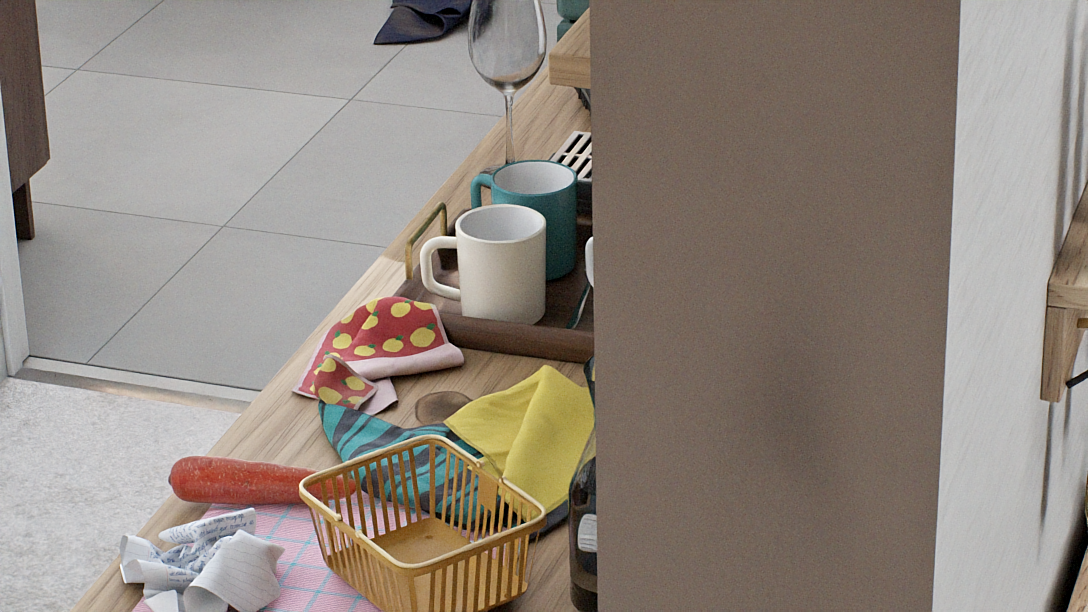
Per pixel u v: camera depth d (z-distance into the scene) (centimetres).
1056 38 199.7
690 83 167.5
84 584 401.7
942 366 170.0
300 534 238.3
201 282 487.1
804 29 163.6
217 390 453.2
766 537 179.3
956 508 181.6
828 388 173.2
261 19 597.9
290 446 252.5
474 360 266.2
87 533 414.1
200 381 455.5
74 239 503.6
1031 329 205.5
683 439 178.2
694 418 177.2
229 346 465.8
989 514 196.8
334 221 507.8
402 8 590.4
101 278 489.4
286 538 237.8
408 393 260.8
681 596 183.3
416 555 234.4
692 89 167.6
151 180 525.6
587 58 225.5
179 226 507.4
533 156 307.7
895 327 170.0
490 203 297.2
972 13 163.9
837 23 162.8
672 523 181.1
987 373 187.1
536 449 246.2
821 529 177.7
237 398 450.7
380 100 557.0
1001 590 208.4
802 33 163.8
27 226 502.8
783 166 167.8
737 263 171.6
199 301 480.7
